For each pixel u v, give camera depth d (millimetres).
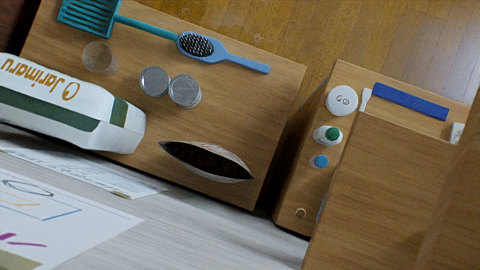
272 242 738
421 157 572
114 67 1082
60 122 754
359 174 570
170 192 914
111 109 797
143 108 1077
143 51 1084
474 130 254
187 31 1076
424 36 1717
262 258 560
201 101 1078
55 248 306
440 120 976
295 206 966
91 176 713
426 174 570
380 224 567
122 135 911
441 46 1715
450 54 1713
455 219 250
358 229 567
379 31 1718
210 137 1073
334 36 1716
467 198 250
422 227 567
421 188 570
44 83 758
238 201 1066
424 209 568
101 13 1083
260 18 1719
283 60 1084
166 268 360
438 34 1717
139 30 1087
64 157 835
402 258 565
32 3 1154
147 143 1072
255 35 1716
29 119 760
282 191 1092
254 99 1079
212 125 1075
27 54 1083
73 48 1084
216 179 869
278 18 1720
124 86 1080
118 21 1061
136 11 1089
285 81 1081
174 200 809
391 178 570
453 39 1716
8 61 767
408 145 572
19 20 1128
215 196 1066
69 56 1083
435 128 975
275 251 655
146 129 1074
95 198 549
